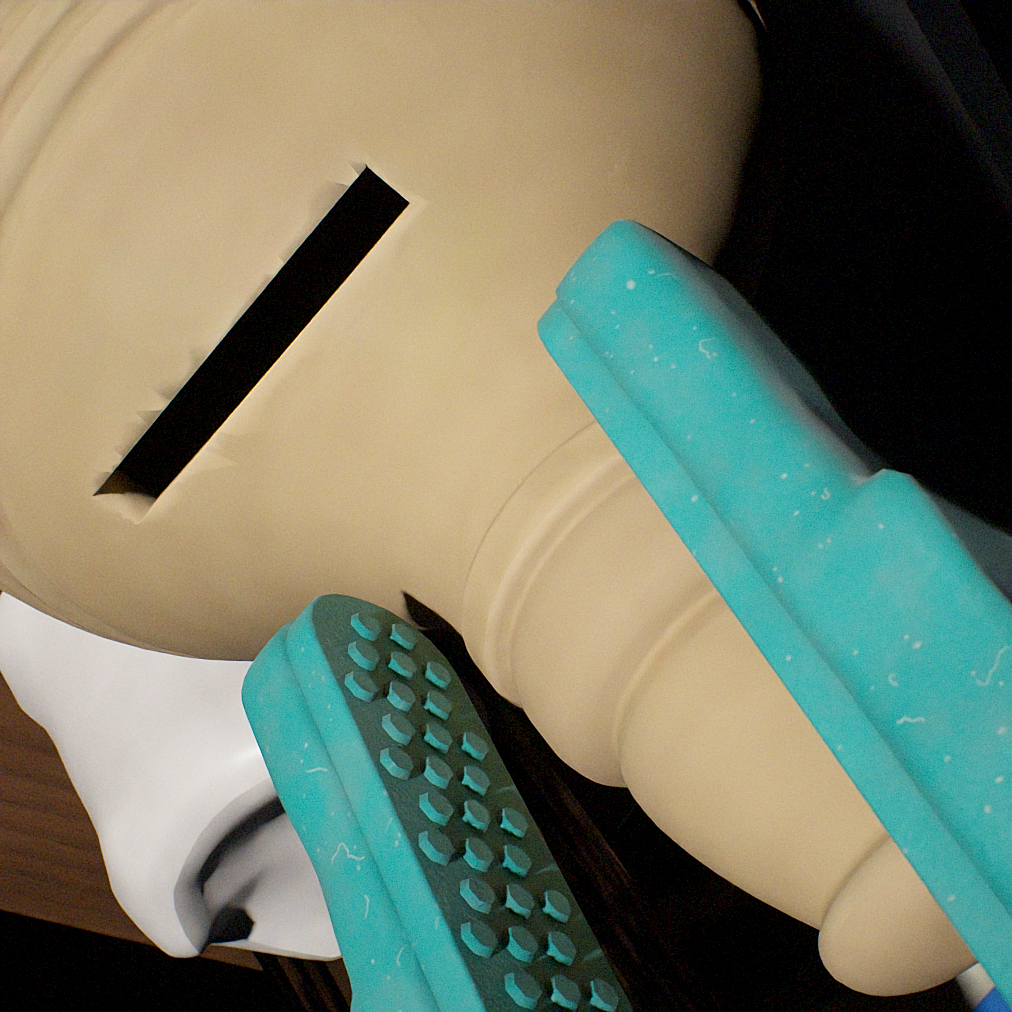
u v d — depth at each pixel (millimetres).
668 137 151
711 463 104
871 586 92
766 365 109
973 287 375
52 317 140
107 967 1924
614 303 115
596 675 128
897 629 91
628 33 148
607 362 113
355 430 141
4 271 139
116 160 134
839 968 118
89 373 142
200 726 251
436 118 138
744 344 110
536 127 141
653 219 148
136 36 133
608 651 127
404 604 154
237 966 2082
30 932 1798
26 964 1792
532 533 132
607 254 117
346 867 118
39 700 288
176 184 135
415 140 137
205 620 168
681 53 154
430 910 112
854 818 117
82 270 138
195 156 134
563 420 135
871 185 330
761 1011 440
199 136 134
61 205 136
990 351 397
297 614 164
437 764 125
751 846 122
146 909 261
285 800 127
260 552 153
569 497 131
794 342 350
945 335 381
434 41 137
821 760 118
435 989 109
